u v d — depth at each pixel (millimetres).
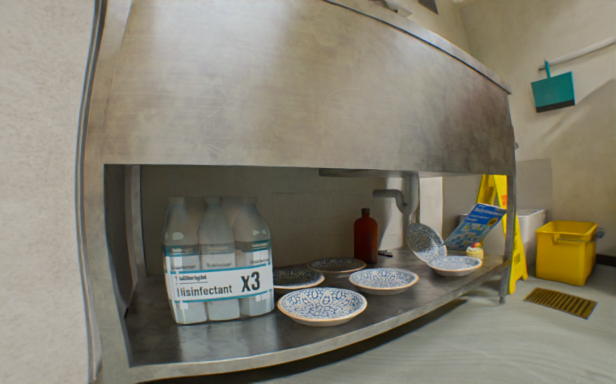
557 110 1325
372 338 810
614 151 1113
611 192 1120
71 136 324
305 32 461
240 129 404
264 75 423
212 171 970
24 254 289
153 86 341
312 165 458
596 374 495
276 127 431
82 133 350
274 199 1078
